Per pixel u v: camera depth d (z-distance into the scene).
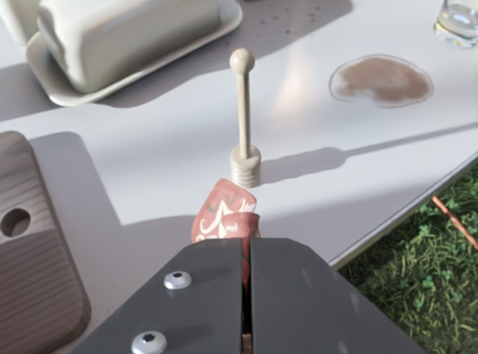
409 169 0.284
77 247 0.256
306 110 0.314
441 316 0.900
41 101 0.325
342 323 0.073
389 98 0.320
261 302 0.080
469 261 0.969
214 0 0.335
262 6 0.387
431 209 1.025
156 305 0.079
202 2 0.327
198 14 0.333
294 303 0.079
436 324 0.891
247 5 0.388
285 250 0.101
